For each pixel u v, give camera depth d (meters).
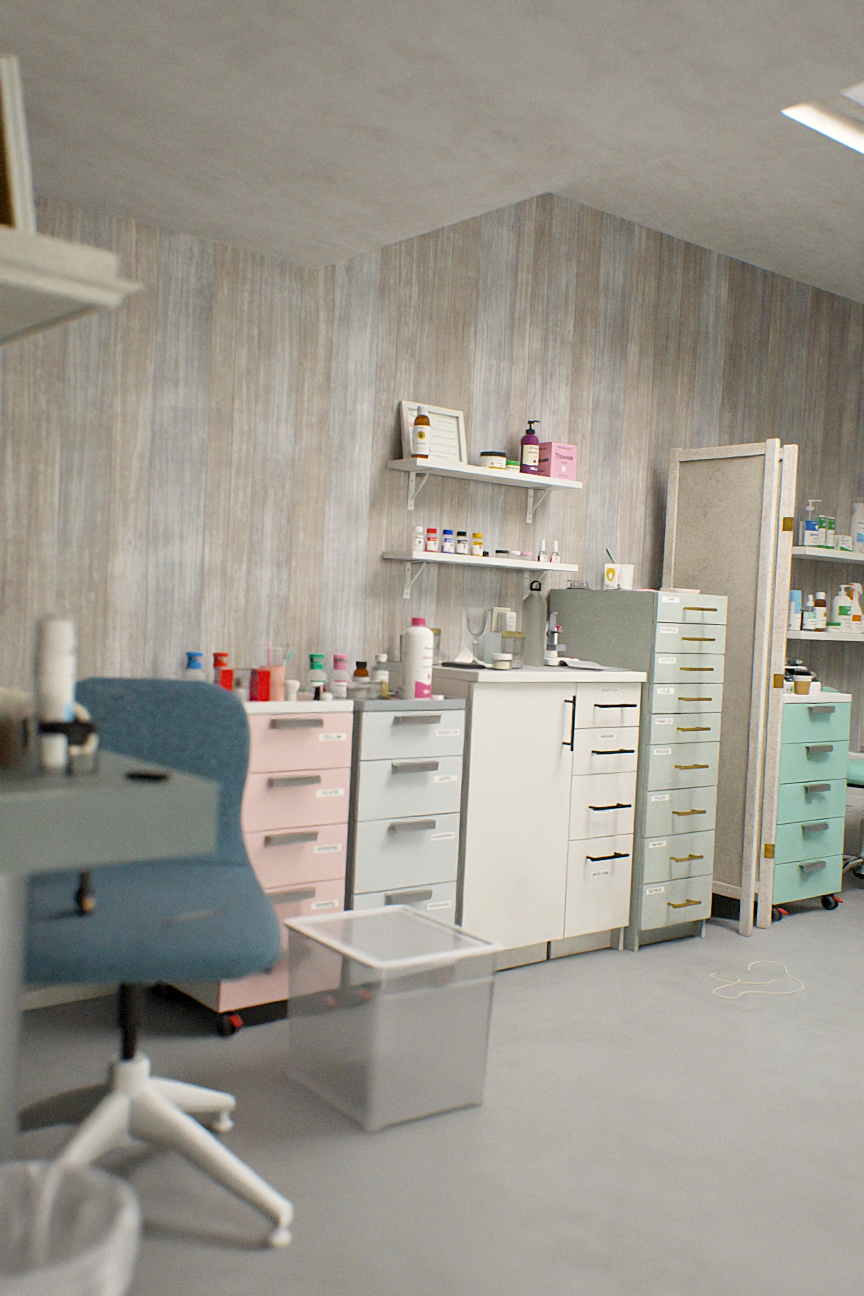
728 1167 2.393
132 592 3.221
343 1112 2.555
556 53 2.119
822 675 5.316
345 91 2.313
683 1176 2.344
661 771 3.887
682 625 3.914
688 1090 2.768
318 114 2.427
